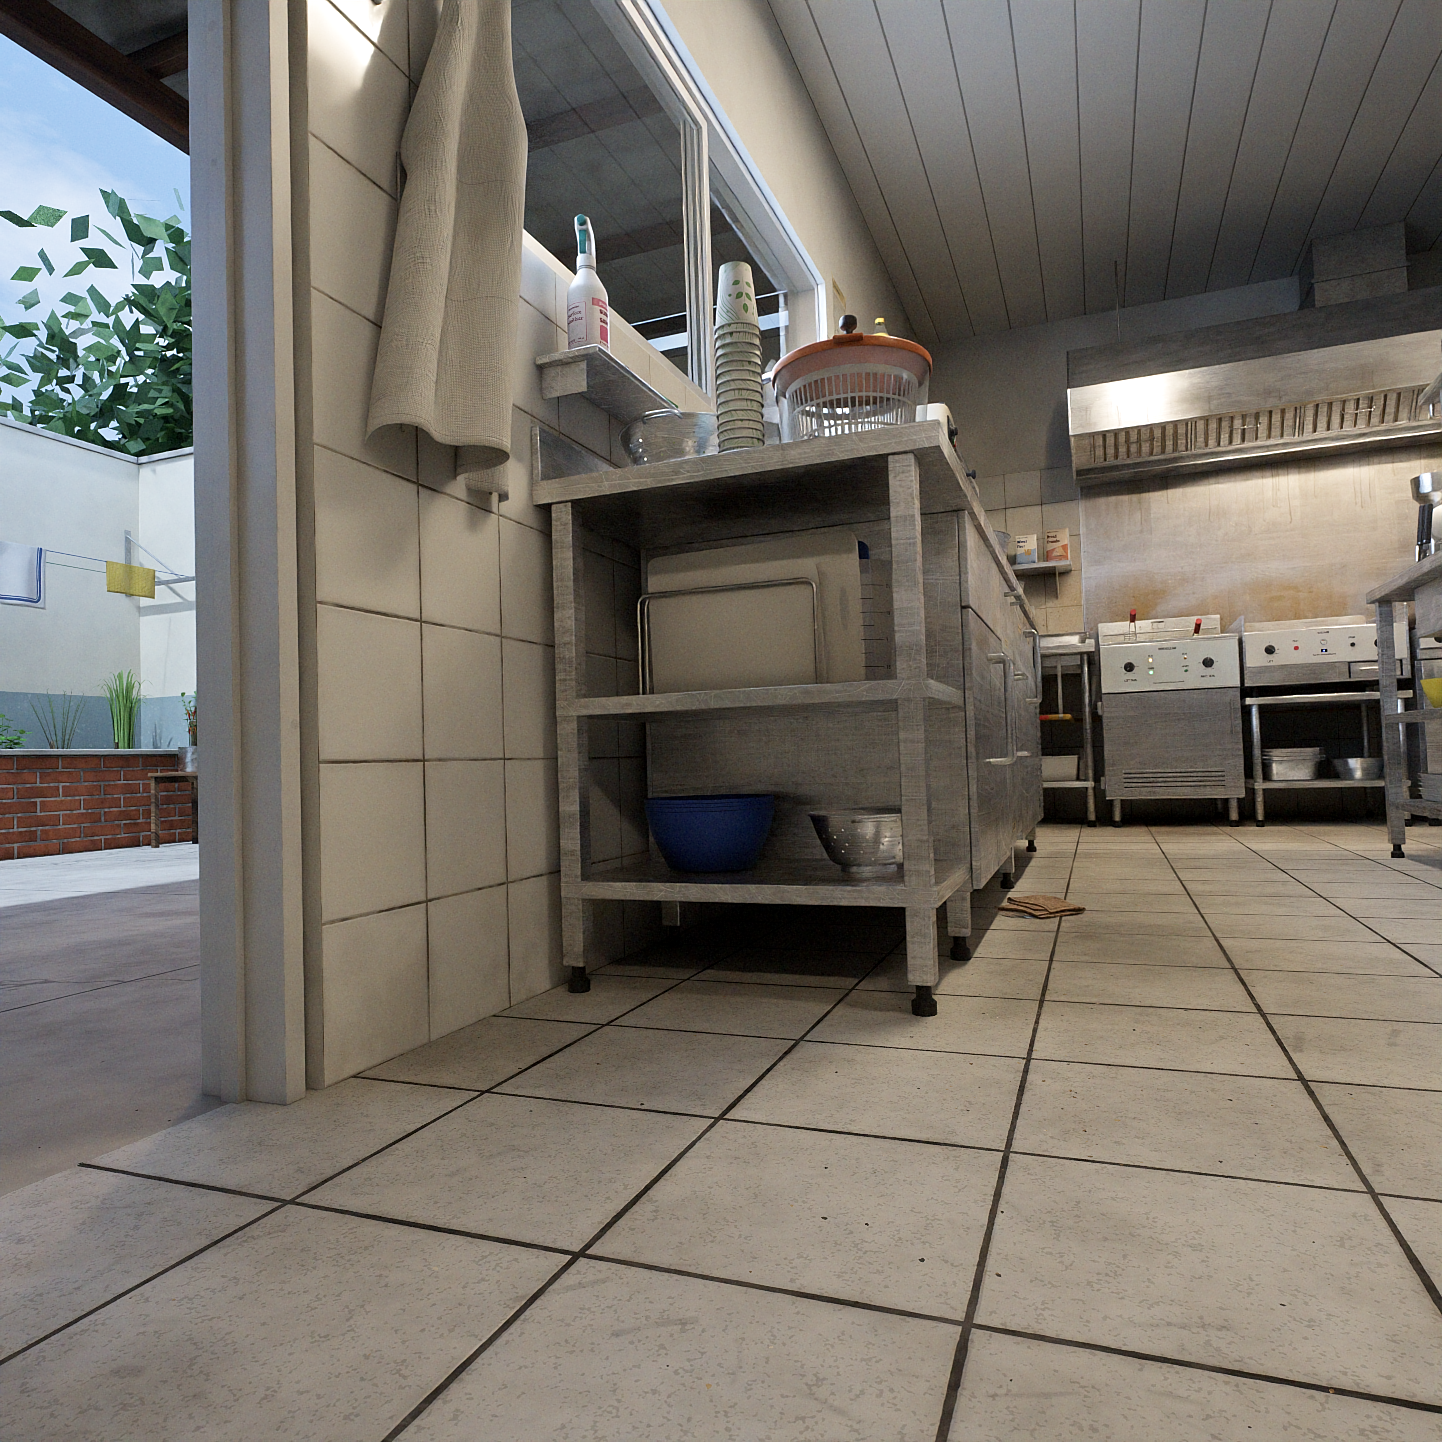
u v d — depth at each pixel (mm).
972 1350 621
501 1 1469
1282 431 4936
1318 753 4563
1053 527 5484
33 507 5532
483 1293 707
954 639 1792
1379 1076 1103
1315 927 2001
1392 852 3132
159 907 2886
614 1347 636
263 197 1163
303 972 1153
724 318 1591
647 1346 636
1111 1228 773
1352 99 3685
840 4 3141
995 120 3742
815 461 1482
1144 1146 930
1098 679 5380
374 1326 669
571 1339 647
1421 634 2877
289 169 1186
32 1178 938
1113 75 3512
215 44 1181
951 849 1786
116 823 5393
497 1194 870
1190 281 5087
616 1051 1292
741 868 1700
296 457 1211
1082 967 1702
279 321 1161
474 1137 1007
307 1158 966
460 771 1452
